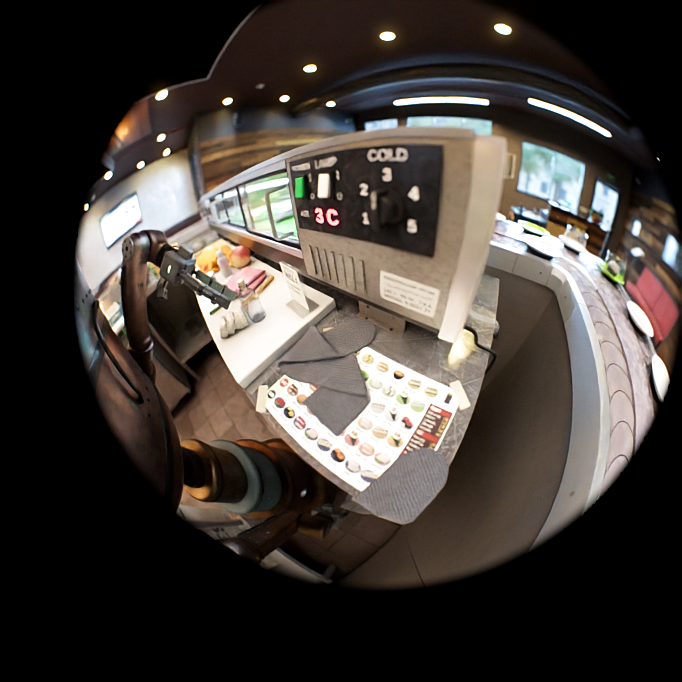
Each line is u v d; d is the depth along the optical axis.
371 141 0.173
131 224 1.409
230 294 0.371
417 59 1.187
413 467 0.163
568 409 0.164
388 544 0.240
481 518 0.129
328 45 0.803
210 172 1.931
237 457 0.302
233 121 1.685
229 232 0.675
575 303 0.267
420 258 0.225
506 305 0.545
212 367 1.143
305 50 0.805
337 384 0.266
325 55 1.012
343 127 3.918
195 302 1.310
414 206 0.188
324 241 0.309
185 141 1.714
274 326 0.343
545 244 0.463
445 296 0.233
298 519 0.179
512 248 0.457
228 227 0.652
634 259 1.125
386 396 0.257
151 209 1.897
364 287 0.309
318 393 0.255
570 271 0.367
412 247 0.217
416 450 0.183
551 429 0.177
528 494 0.098
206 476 0.141
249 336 0.317
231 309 0.380
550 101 1.033
